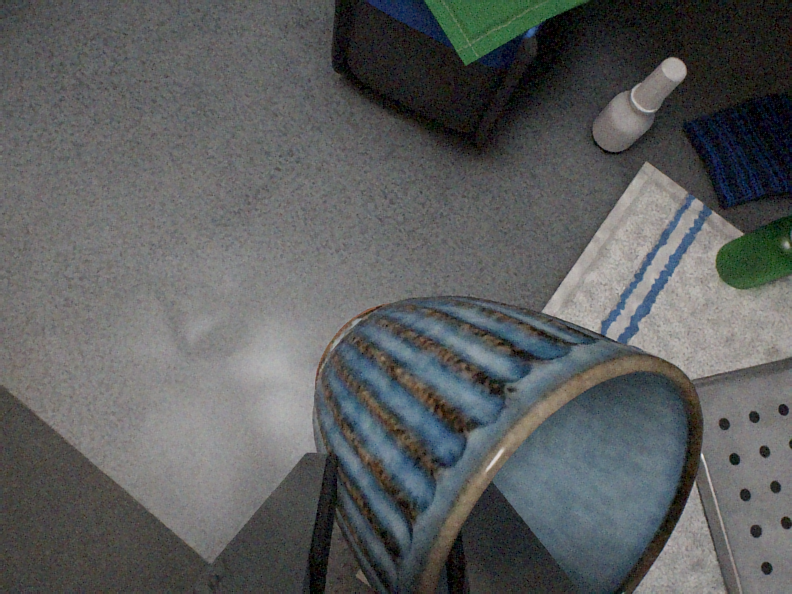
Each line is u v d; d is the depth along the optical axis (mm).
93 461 363
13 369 368
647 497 165
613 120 411
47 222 386
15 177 389
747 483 398
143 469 365
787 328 428
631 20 467
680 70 363
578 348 127
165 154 404
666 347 414
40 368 369
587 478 177
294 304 395
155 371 377
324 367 171
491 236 420
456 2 299
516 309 153
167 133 407
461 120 388
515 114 440
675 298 423
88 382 371
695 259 430
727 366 417
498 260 417
